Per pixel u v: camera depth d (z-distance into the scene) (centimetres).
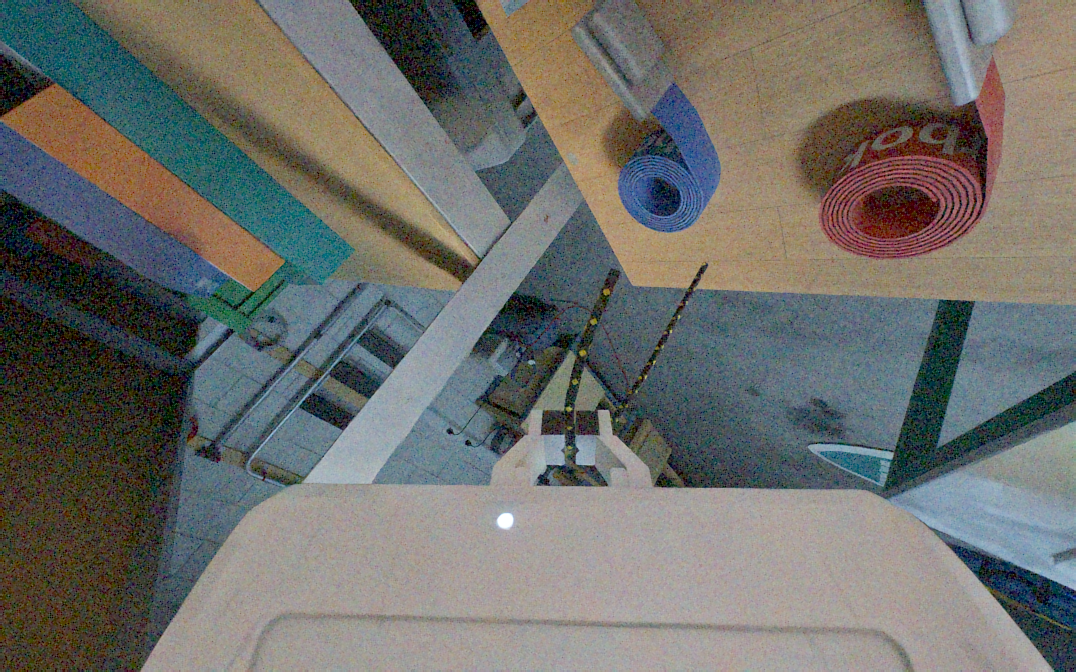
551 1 19.3
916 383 54.1
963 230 15.6
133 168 31.2
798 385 179.8
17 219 79.9
